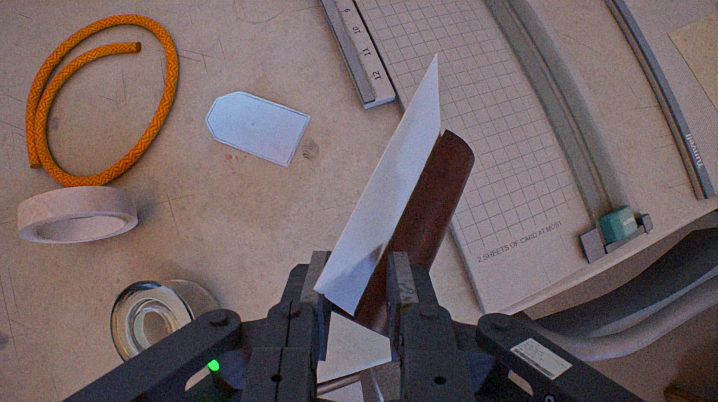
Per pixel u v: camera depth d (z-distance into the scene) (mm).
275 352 74
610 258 316
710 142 335
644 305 320
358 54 318
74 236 269
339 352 292
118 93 319
